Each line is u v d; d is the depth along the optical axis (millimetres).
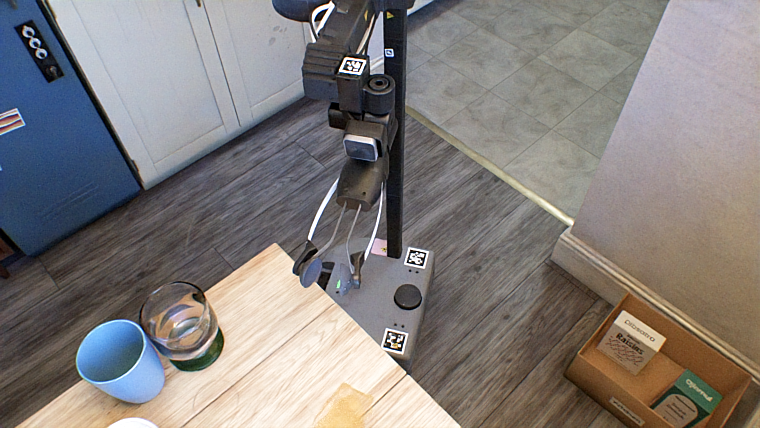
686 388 1314
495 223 1860
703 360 1467
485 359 1575
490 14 2580
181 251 1818
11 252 1681
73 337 1642
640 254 1487
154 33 1596
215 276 1758
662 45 1116
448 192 1944
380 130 716
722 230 1254
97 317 1680
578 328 1626
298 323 842
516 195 1930
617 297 1629
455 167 2014
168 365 807
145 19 1553
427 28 2525
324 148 2085
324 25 810
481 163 2020
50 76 1453
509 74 2320
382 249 1614
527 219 1867
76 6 1407
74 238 1858
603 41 2441
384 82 767
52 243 1831
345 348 817
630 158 1333
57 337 1643
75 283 1753
